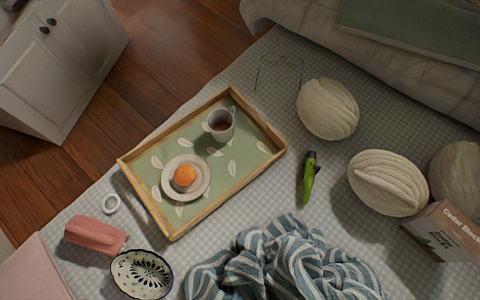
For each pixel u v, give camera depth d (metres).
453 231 0.576
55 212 1.297
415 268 0.678
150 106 1.515
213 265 0.680
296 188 0.769
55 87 1.300
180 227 0.725
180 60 1.636
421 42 0.773
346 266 0.628
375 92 0.881
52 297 0.600
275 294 0.615
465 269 0.675
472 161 0.641
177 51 1.664
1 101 1.086
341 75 0.911
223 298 0.598
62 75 1.318
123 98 1.542
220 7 1.801
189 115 0.829
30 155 1.417
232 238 0.721
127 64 1.635
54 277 0.627
